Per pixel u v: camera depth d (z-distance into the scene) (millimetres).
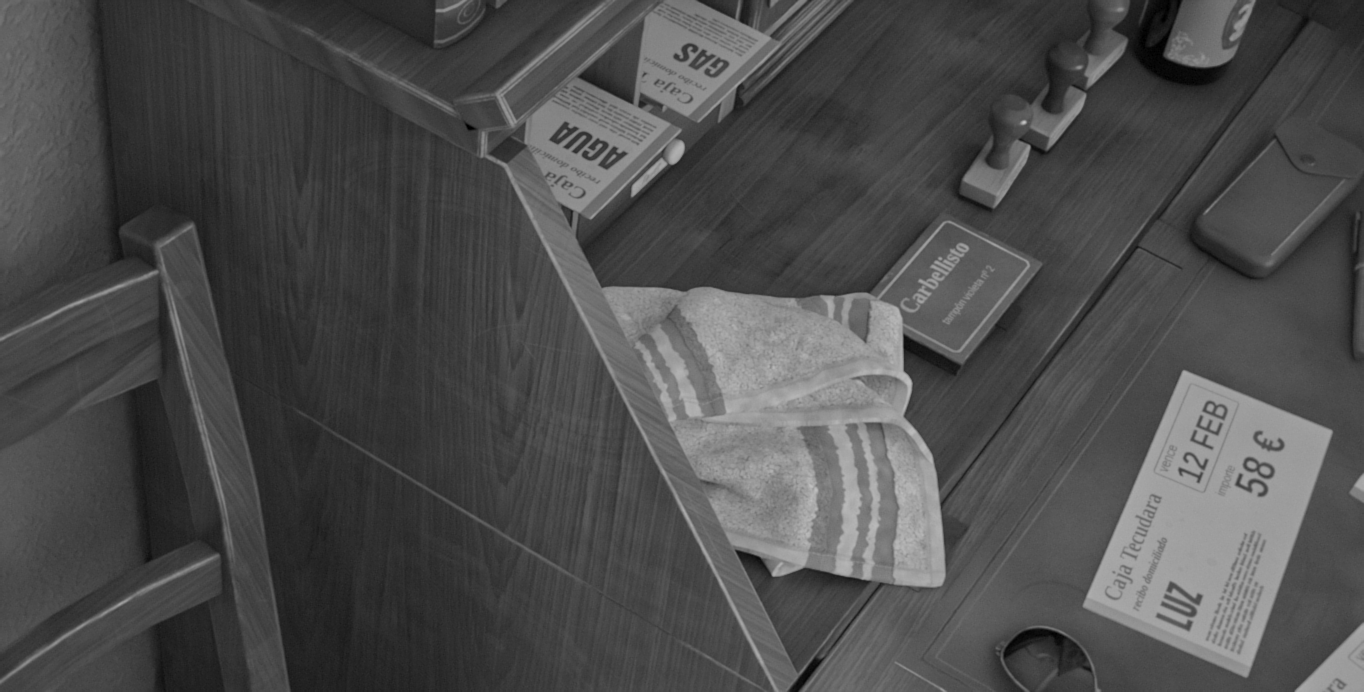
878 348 1345
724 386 1284
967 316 1382
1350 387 1400
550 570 1237
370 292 1174
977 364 1375
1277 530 1310
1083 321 1413
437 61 1062
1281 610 1270
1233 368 1399
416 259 1134
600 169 1304
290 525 1370
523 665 1314
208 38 1120
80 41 1178
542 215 1068
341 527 1337
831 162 1487
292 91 1108
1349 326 1438
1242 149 1548
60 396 1190
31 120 1174
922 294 1390
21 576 1391
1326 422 1376
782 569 1243
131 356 1206
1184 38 1557
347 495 1311
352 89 1080
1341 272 1472
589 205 1282
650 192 1446
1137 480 1323
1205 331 1418
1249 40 1634
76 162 1228
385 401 1228
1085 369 1383
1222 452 1347
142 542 1508
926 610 1240
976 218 1466
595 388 1114
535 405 1151
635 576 1194
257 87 1122
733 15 1433
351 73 1065
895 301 1383
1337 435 1370
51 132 1195
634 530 1169
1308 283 1461
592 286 1091
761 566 1248
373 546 1329
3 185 1180
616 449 1135
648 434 1118
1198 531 1302
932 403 1348
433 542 1288
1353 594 1284
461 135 1047
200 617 1516
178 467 1406
